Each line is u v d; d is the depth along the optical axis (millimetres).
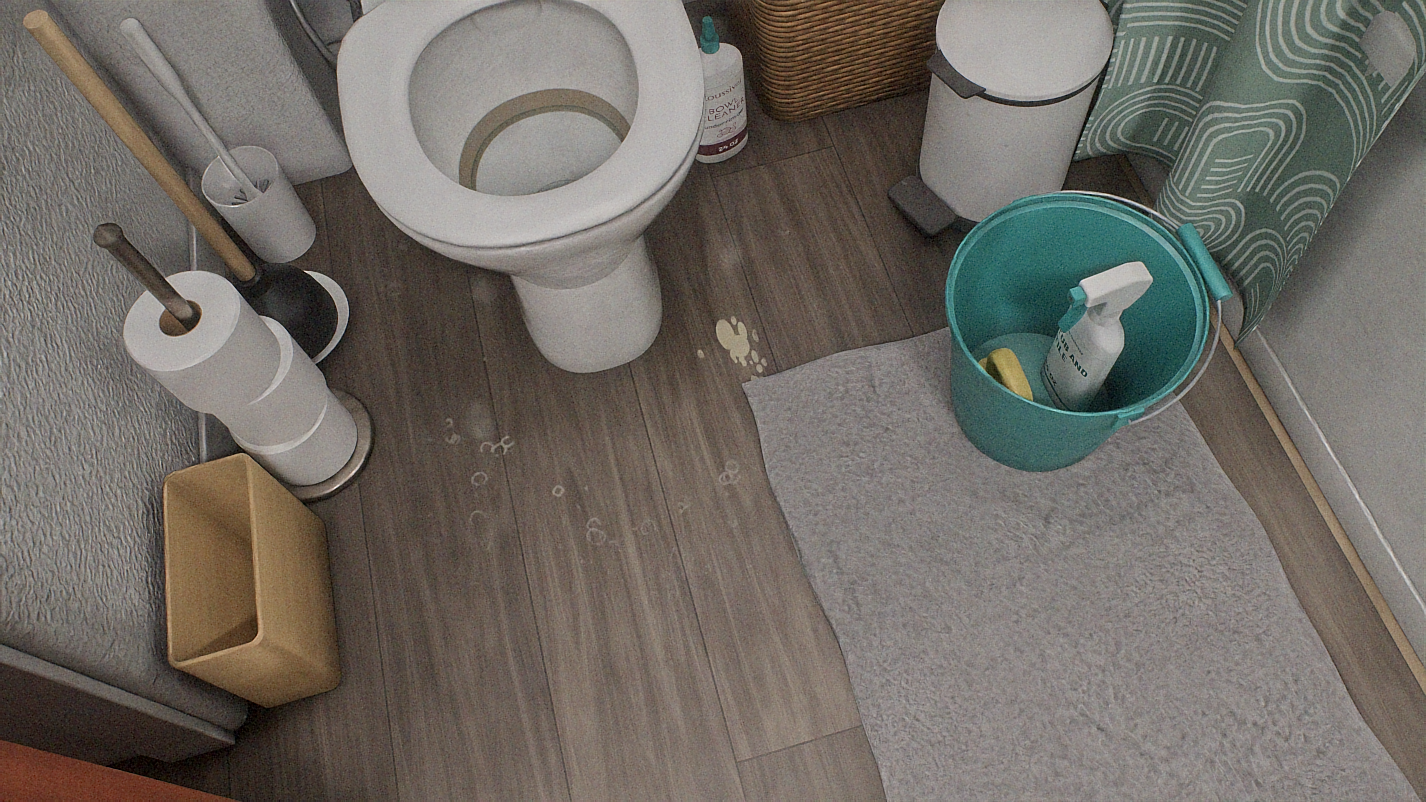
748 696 1176
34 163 1071
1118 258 1181
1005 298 1275
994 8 1211
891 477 1275
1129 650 1165
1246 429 1279
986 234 1147
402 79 1099
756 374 1357
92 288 1119
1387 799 1078
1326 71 1027
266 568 1085
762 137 1530
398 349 1409
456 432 1348
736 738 1157
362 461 1325
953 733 1138
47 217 1068
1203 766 1106
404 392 1379
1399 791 1080
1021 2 1209
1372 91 991
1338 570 1196
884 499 1262
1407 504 1103
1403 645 1157
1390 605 1168
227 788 1168
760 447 1310
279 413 1178
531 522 1286
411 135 1064
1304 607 1180
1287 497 1238
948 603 1202
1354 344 1117
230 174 1429
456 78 1235
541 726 1176
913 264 1416
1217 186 1156
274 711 1203
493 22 1223
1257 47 999
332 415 1265
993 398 1103
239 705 1189
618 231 1040
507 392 1369
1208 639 1165
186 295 1084
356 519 1303
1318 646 1149
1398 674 1141
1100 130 1318
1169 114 1293
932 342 1349
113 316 1147
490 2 1149
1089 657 1165
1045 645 1174
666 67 1077
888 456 1287
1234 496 1232
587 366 1360
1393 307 1045
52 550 923
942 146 1337
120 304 1170
